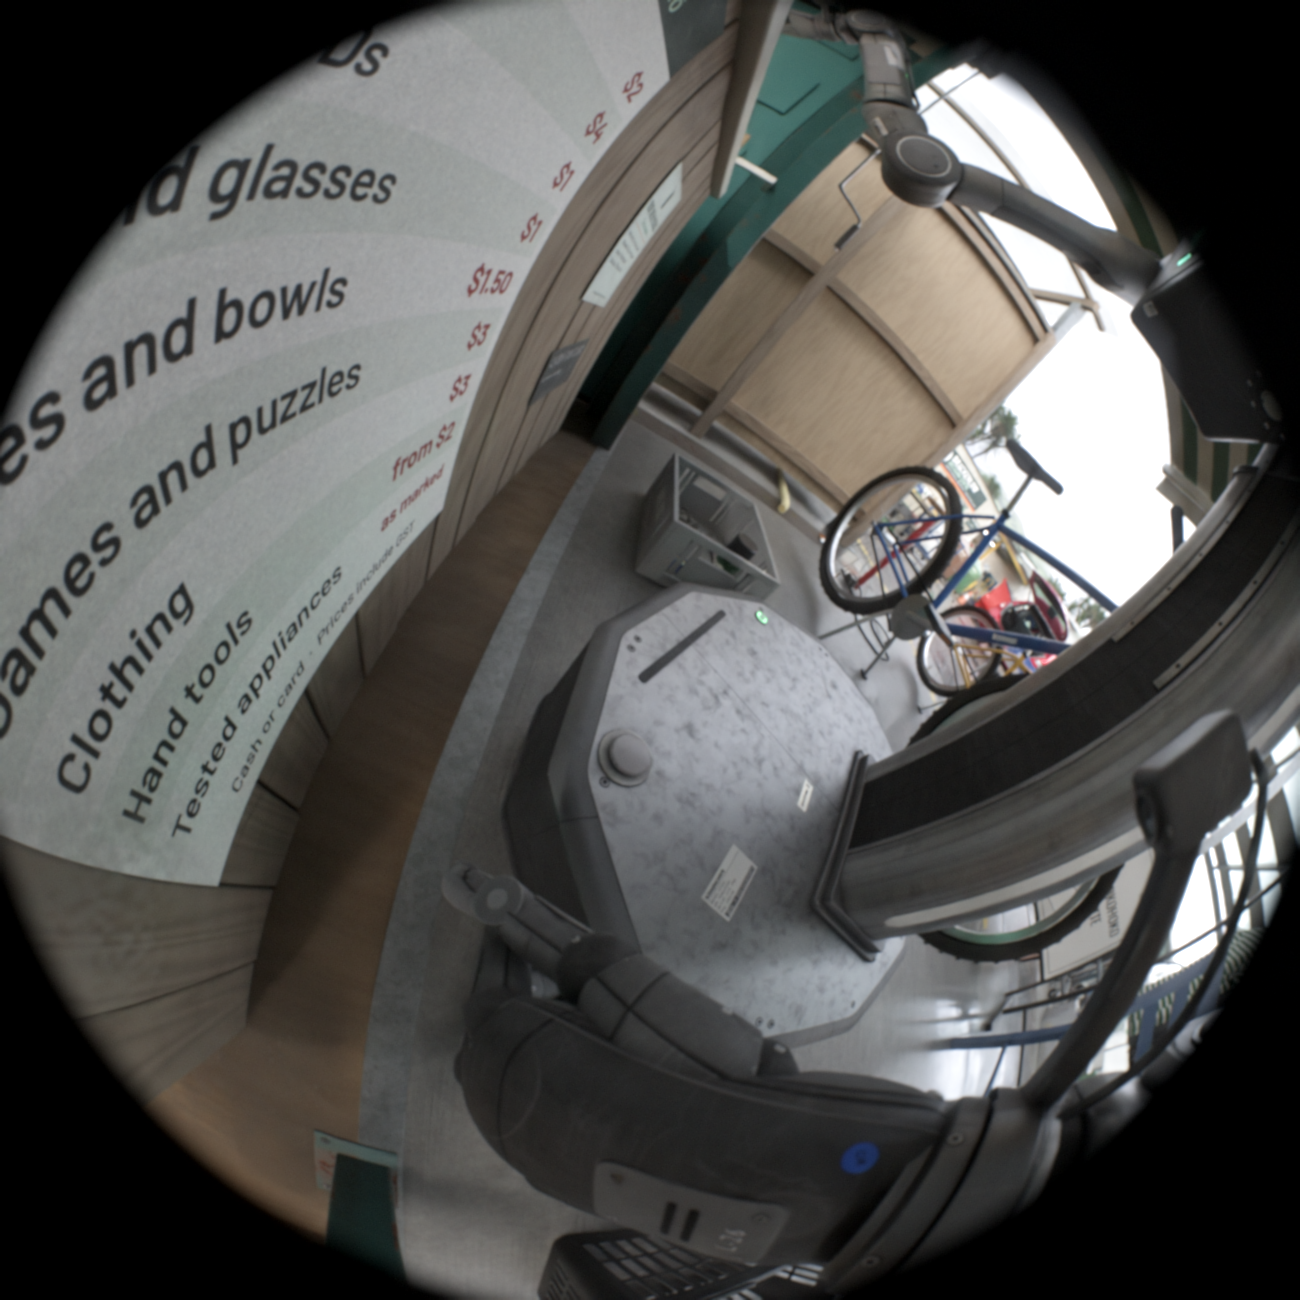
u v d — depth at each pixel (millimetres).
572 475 974
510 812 359
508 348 341
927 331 1174
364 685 430
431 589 566
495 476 677
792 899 288
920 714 1452
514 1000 69
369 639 397
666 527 771
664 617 410
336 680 336
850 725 504
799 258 1057
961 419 1447
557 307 375
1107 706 154
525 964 99
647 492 1096
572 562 778
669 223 484
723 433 2254
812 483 2020
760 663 460
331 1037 168
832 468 1923
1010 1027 625
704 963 219
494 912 102
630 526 972
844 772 434
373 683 439
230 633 136
